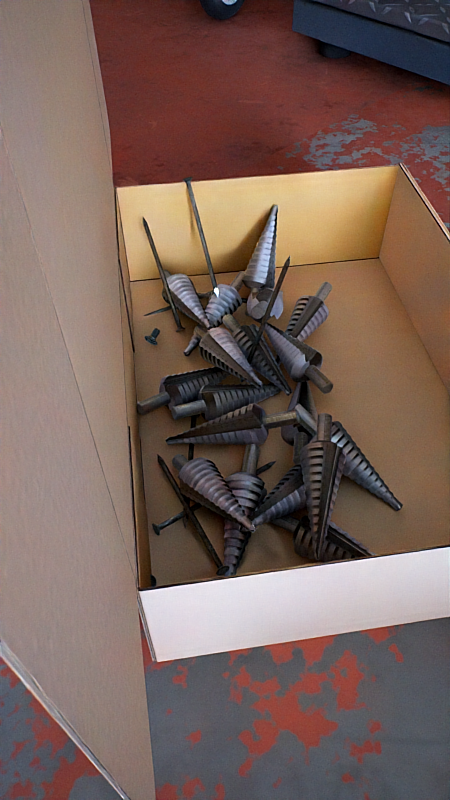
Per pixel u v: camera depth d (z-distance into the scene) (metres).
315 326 0.523
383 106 0.839
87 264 0.247
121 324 0.400
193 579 0.390
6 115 0.130
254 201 0.540
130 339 0.500
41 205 0.159
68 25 0.293
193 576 0.391
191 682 0.351
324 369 0.509
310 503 0.380
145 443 0.460
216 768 0.323
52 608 0.105
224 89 0.875
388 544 0.406
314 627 0.353
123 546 0.249
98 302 0.272
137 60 0.944
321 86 0.881
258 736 0.333
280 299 0.501
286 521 0.399
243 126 0.800
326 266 0.599
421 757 0.326
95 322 0.250
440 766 0.324
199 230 0.520
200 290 0.576
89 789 0.317
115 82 0.891
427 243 0.498
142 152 0.756
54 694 0.097
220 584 0.292
